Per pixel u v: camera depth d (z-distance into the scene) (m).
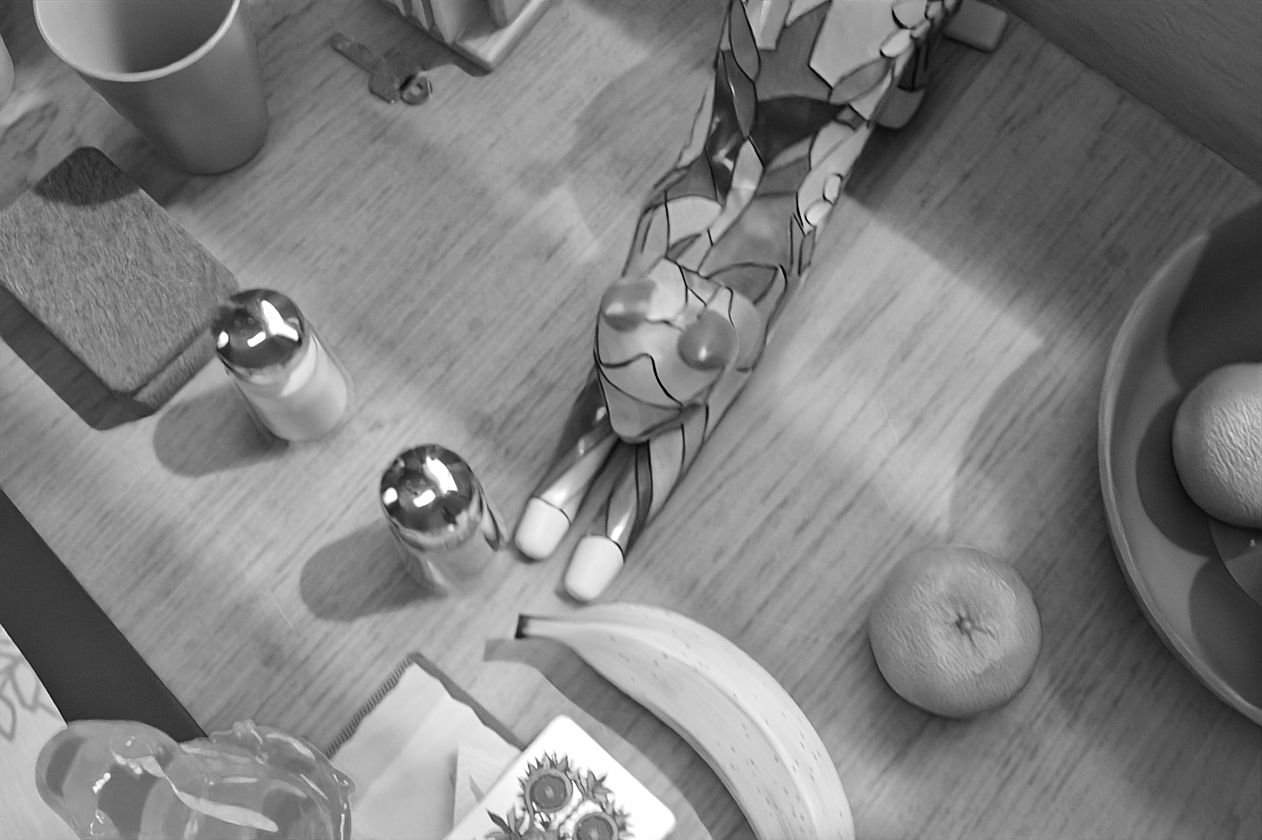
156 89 0.572
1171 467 0.611
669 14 0.689
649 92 0.677
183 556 0.614
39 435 0.630
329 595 0.610
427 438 0.629
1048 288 0.649
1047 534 0.617
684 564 0.613
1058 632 0.605
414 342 0.642
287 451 0.628
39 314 0.611
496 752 0.589
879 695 0.597
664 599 0.609
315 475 0.624
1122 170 0.666
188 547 0.615
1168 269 0.569
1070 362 0.639
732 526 0.618
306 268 0.652
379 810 0.583
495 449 0.628
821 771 0.563
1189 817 0.583
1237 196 0.662
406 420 0.631
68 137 0.671
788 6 0.541
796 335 0.643
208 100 0.597
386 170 0.666
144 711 0.592
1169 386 0.614
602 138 0.670
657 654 0.567
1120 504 0.590
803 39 0.545
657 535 0.617
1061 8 0.703
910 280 0.650
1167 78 0.690
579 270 0.651
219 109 0.609
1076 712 0.595
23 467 0.626
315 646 0.603
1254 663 0.584
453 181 0.664
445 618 0.607
